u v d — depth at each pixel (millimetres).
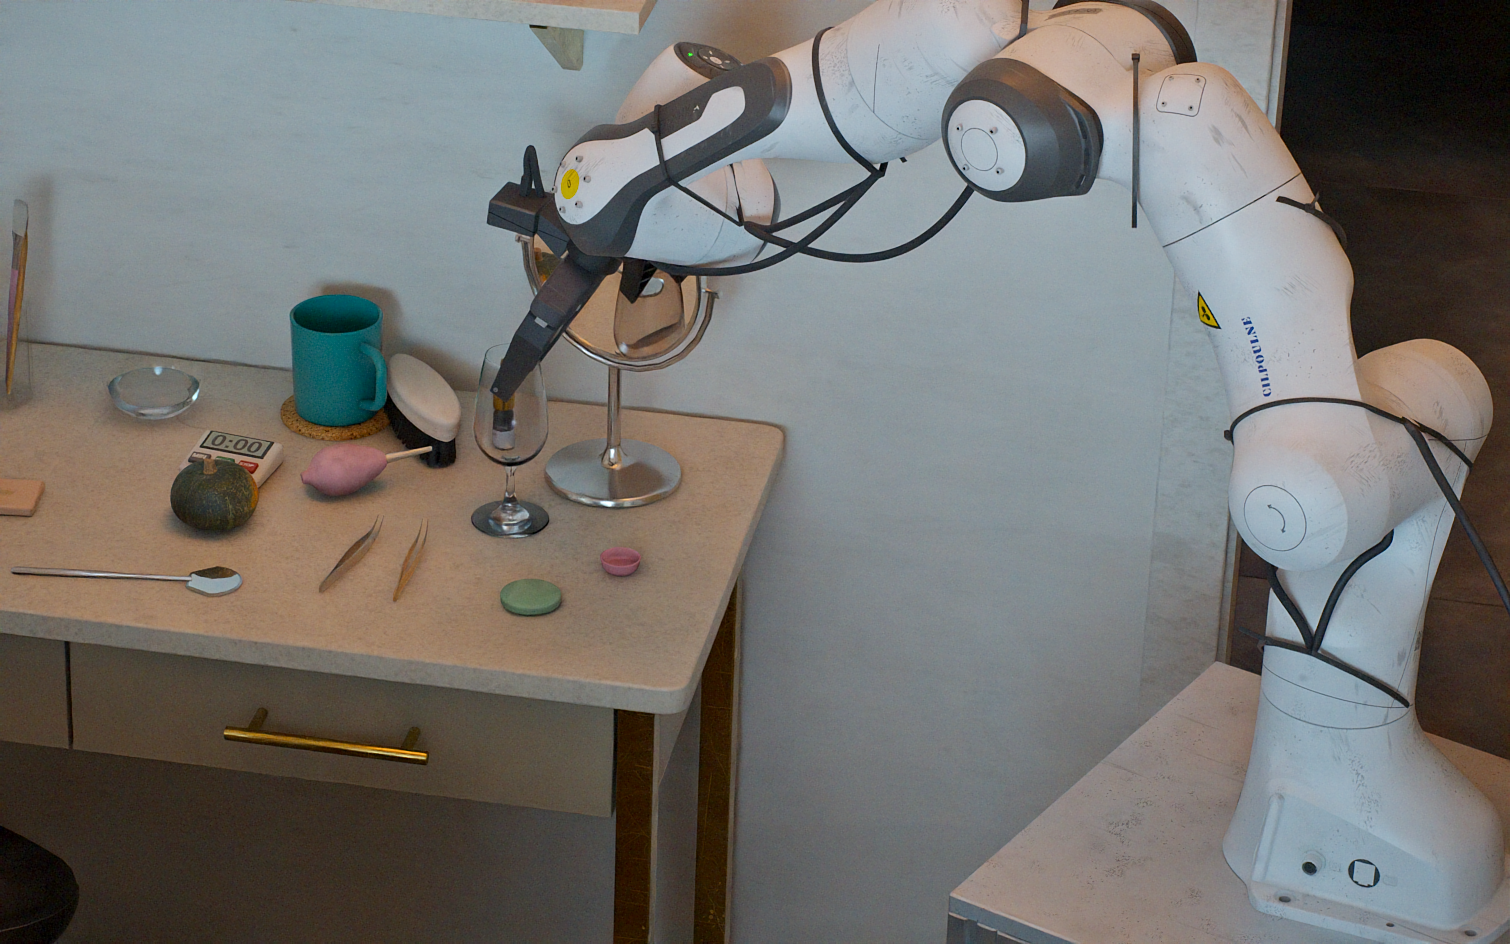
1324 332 2989
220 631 3481
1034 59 3042
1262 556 2994
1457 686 4956
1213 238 2999
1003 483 3825
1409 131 6396
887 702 3946
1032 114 3010
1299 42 6698
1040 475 3814
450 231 3822
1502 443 5502
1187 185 2999
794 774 3999
